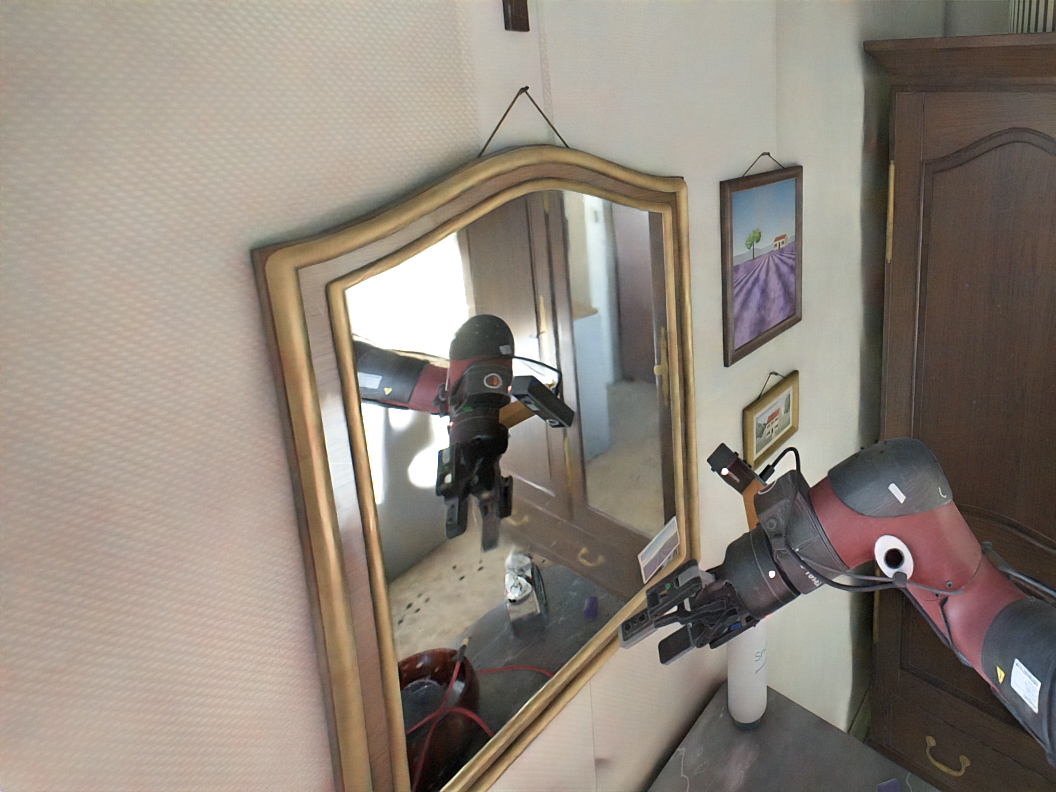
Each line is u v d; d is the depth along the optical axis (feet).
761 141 3.288
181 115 1.313
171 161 1.307
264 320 1.448
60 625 1.258
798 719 3.179
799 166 3.596
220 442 1.424
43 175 1.172
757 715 3.100
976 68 3.949
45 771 1.267
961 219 4.122
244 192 1.412
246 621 1.509
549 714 2.258
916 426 4.589
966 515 4.462
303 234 1.516
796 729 3.131
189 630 1.423
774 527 1.907
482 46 1.869
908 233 4.332
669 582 1.867
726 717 3.191
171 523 1.372
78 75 1.195
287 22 1.450
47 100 1.168
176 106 1.306
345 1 1.546
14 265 1.156
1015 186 3.904
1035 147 3.801
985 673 1.662
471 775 2.003
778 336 3.660
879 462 1.923
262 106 1.424
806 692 4.578
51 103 1.172
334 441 1.564
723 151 3.001
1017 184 3.895
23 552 1.206
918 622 4.854
